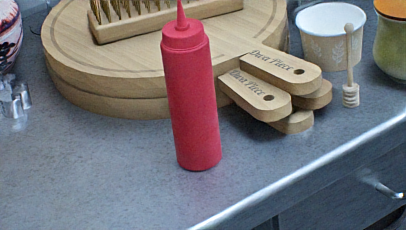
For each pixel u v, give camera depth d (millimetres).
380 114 1155
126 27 1242
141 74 1171
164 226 1024
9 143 1194
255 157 1110
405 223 1562
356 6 1266
